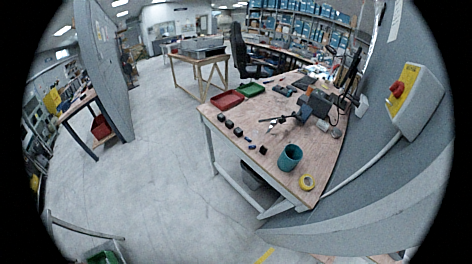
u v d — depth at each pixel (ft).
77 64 9.371
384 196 0.310
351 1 4.411
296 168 1.476
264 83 3.023
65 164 2.721
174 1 12.609
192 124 5.844
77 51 8.392
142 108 6.615
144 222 2.638
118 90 4.687
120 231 2.106
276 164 1.516
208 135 2.726
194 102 7.106
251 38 9.356
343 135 1.936
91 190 2.648
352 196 0.639
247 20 10.676
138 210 2.862
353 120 1.958
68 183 2.181
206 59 5.039
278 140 1.792
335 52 3.336
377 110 0.940
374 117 0.969
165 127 5.607
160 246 2.226
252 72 6.215
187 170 4.217
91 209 2.112
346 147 1.562
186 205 3.341
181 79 9.417
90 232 0.904
